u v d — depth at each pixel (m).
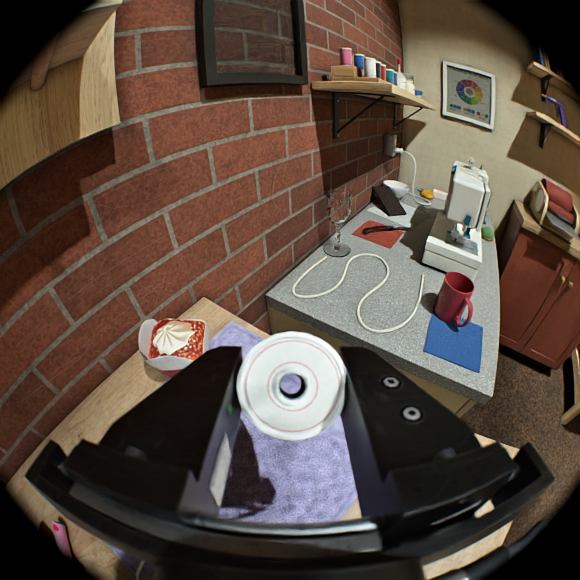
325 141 0.631
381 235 0.864
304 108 0.507
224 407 0.078
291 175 0.573
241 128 0.400
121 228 0.301
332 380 0.097
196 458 0.054
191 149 0.342
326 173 0.698
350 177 0.837
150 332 0.328
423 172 1.271
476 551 0.108
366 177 0.959
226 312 0.451
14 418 0.173
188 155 0.343
